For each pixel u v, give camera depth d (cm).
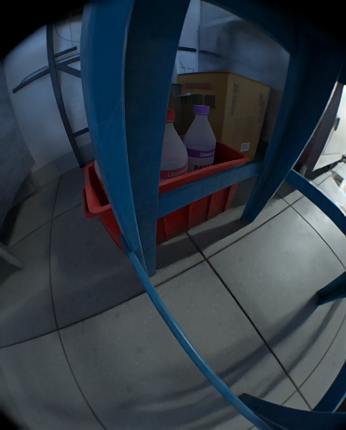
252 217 37.3
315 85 6.8
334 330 19.3
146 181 11.3
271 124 42.4
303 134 14.3
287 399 12.6
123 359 20.5
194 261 32.7
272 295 27.4
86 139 57.6
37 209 45.8
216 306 27.0
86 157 64.7
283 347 20.4
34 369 13.7
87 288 28.5
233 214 40.9
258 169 22.6
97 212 18.4
